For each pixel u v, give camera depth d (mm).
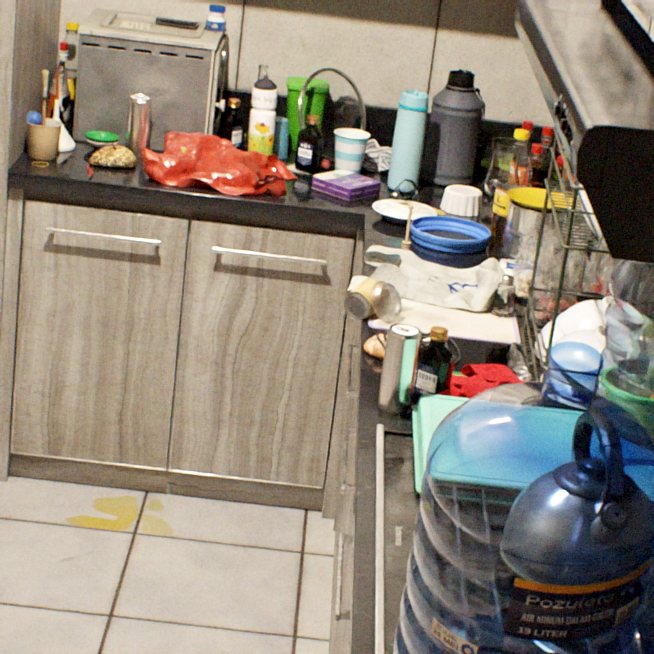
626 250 1866
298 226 4149
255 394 4280
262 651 3757
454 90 4344
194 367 4259
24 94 4186
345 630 2944
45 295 4204
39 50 4324
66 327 4231
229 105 4406
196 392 4281
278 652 3761
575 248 2898
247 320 4214
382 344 3199
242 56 4611
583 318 3211
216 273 4175
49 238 4155
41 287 4197
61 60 4356
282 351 4239
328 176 4246
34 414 4312
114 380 4276
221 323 4218
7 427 4327
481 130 4641
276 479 4357
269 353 4242
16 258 4175
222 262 4165
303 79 4579
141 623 3809
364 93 4637
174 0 4564
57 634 3727
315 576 4101
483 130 4641
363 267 3714
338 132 4376
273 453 4333
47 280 4191
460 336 3368
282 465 4343
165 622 3828
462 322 3445
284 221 4146
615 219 1854
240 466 4347
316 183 4234
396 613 2315
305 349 4236
